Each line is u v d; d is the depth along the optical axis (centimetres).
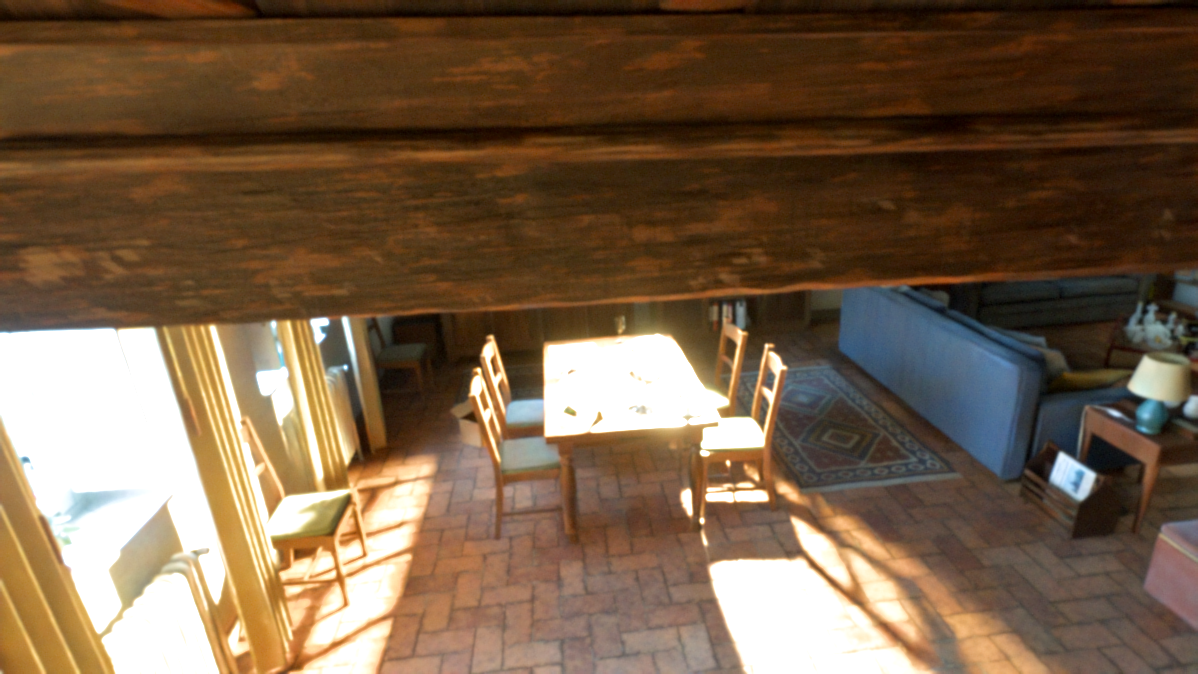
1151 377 319.4
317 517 319.2
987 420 390.4
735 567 334.4
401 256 67.5
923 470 409.1
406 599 325.1
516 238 68.1
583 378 384.7
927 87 64.3
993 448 387.1
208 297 67.2
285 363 338.2
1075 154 70.8
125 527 238.0
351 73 57.9
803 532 358.2
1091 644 275.9
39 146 58.9
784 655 279.7
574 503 348.5
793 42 59.6
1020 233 73.3
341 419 429.5
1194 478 385.6
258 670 272.0
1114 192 72.7
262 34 54.3
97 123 59.0
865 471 411.7
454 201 66.1
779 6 58.1
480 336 619.3
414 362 525.2
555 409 347.4
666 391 362.5
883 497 385.1
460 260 68.3
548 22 56.1
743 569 332.6
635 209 68.4
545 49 57.9
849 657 276.7
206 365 248.1
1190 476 387.8
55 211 62.7
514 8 56.1
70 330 66.7
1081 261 75.2
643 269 70.6
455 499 408.1
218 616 262.8
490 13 56.3
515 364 623.0
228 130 60.8
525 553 354.3
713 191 68.5
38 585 165.4
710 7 56.3
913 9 59.6
